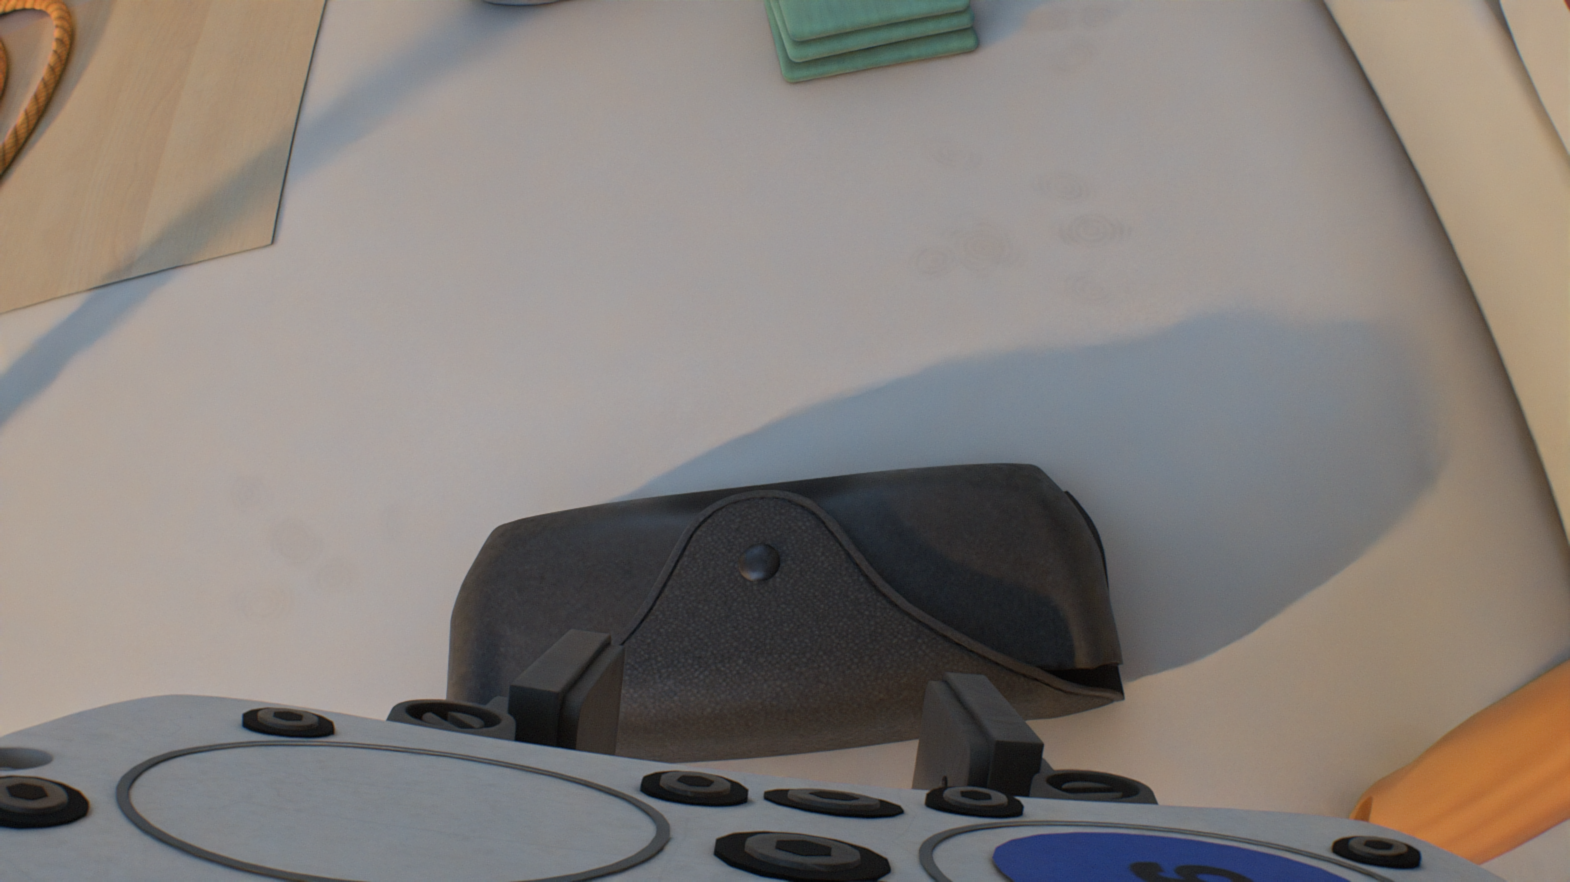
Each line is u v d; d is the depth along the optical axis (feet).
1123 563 0.979
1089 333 1.093
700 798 0.208
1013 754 0.372
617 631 0.877
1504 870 0.787
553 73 1.353
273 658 1.028
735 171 1.240
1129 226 1.147
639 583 0.889
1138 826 0.223
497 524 1.070
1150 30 1.280
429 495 1.093
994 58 1.281
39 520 1.138
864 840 0.191
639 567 0.895
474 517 1.076
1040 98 1.244
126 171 1.389
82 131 1.453
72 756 0.173
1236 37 1.263
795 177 1.226
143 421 1.184
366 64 1.415
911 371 1.096
